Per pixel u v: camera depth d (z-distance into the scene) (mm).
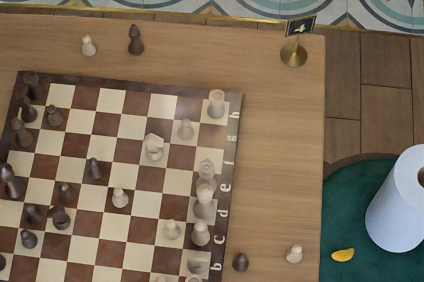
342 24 2167
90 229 1131
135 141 1186
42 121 1195
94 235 1128
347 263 1405
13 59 1255
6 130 1188
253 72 1254
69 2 2176
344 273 1398
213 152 1182
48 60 1255
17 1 2175
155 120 1200
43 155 1174
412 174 1225
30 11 2162
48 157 1173
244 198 1172
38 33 1275
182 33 1280
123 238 1127
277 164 1194
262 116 1225
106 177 1163
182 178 1165
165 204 1149
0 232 1126
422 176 1276
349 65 2116
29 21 1284
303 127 1219
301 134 1214
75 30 1278
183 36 1277
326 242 1420
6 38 1271
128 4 2176
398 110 2067
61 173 1163
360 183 1466
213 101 1155
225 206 1150
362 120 2053
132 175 1165
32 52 1261
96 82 1223
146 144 1141
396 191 1221
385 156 1516
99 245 1122
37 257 1113
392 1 2204
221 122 1201
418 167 1230
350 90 2086
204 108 1210
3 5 2169
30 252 1115
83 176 1162
